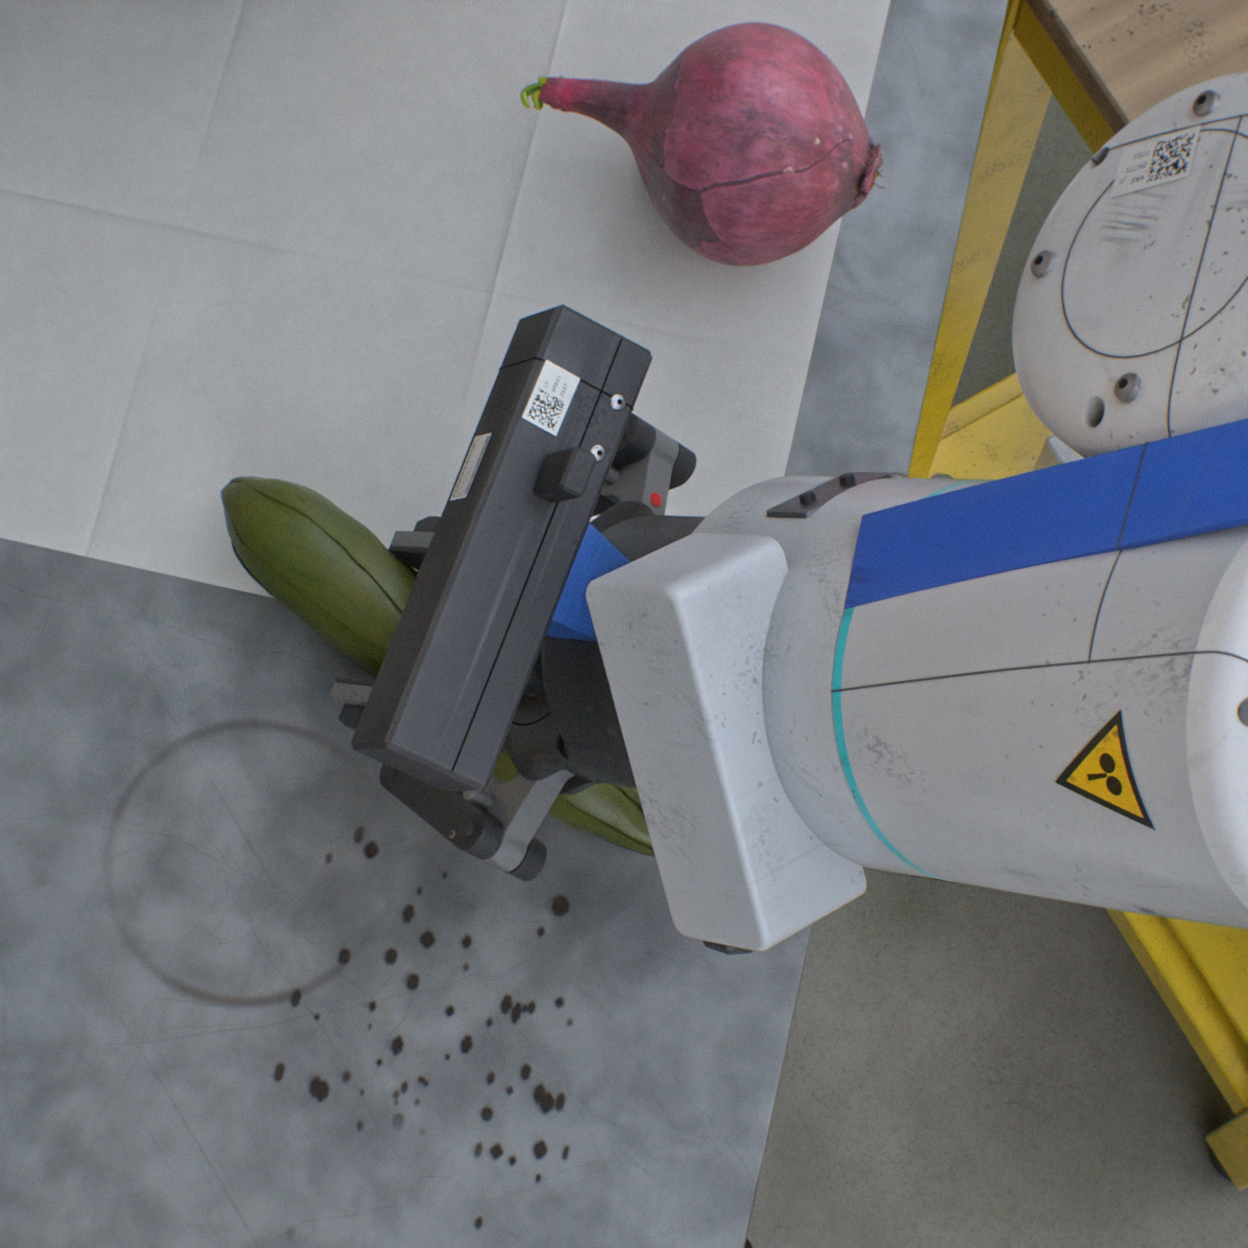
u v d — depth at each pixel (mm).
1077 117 1168
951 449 1752
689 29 1038
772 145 954
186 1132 939
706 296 1013
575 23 1038
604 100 983
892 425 1002
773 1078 945
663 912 959
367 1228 932
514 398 806
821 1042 1813
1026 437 1755
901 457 999
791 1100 1803
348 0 1039
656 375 1005
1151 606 666
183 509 991
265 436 998
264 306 1010
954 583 713
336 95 1030
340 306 1010
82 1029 947
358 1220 933
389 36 1036
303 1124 940
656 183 976
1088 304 727
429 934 954
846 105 970
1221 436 675
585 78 1033
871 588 732
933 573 719
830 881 772
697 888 772
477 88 1031
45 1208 932
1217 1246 1784
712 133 955
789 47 964
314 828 964
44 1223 931
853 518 757
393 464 996
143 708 974
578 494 788
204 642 980
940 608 712
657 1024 949
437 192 1021
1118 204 734
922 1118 1802
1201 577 660
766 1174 1792
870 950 1827
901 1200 1789
